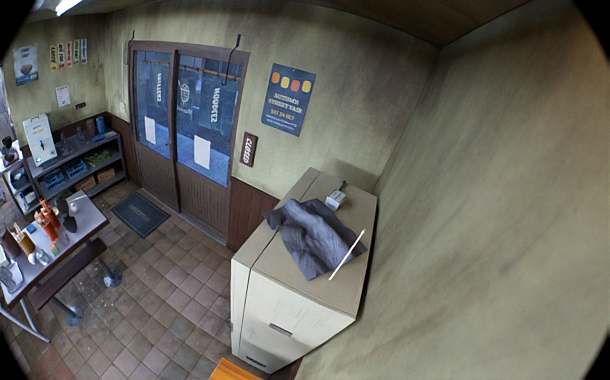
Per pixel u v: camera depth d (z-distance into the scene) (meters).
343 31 0.939
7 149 0.973
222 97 1.622
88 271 1.422
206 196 2.135
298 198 0.806
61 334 0.843
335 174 1.407
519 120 0.198
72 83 1.375
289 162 1.486
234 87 1.538
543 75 0.145
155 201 2.484
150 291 1.614
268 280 0.507
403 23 0.712
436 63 0.824
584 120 0.083
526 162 0.173
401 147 1.000
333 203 0.792
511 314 0.122
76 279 1.289
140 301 1.496
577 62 0.080
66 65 1.176
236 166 1.679
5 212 1.083
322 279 0.550
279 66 1.159
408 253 0.433
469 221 0.263
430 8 0.445
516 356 0.091
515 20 0.201
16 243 0.535
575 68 0.086
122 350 1.090
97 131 1.993
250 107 1.371
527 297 0.113
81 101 1.616
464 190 0.309
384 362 0.282
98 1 0.710
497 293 0.153
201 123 1.832
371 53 0.956
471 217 0.262
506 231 0.178
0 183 1.214
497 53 0.275
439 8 0.414
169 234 2.193
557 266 0.093
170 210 2.465
